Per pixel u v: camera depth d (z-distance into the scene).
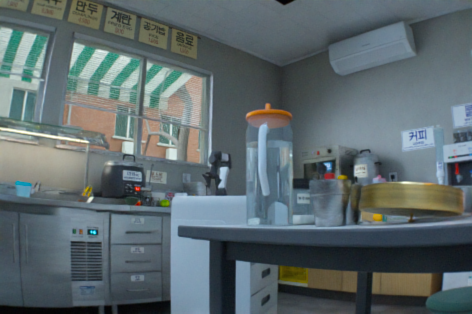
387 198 0.567
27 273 1.959
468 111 2.923
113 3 3.203
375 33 3.514
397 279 2.762
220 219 1.592
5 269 1.857
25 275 1.947
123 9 3.299
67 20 2.894
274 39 4.087
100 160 3.015
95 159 2.985
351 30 3.783
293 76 4.610
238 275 1.526
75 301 2.197
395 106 3.532
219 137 3.936
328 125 4.137
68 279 2.149
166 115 3.552
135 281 2.511
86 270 2.299
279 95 4.684
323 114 4.205
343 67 3.867
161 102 3.516
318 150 3.671
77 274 2.281
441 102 3.150
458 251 0.412
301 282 3.611
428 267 0.441
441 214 0.596
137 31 3.389
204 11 3.495
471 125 2.892
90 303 2.269
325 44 4.159
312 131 4.297
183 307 1.574
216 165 2.807
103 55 3.150
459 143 2.529
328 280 3.269
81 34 2.978
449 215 0.603
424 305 2.590
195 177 3.666
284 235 0.573
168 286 2.688
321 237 0.522
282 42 4.156
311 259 0.591
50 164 2.706
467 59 2.945
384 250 0.498
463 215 0.701
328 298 3.317
